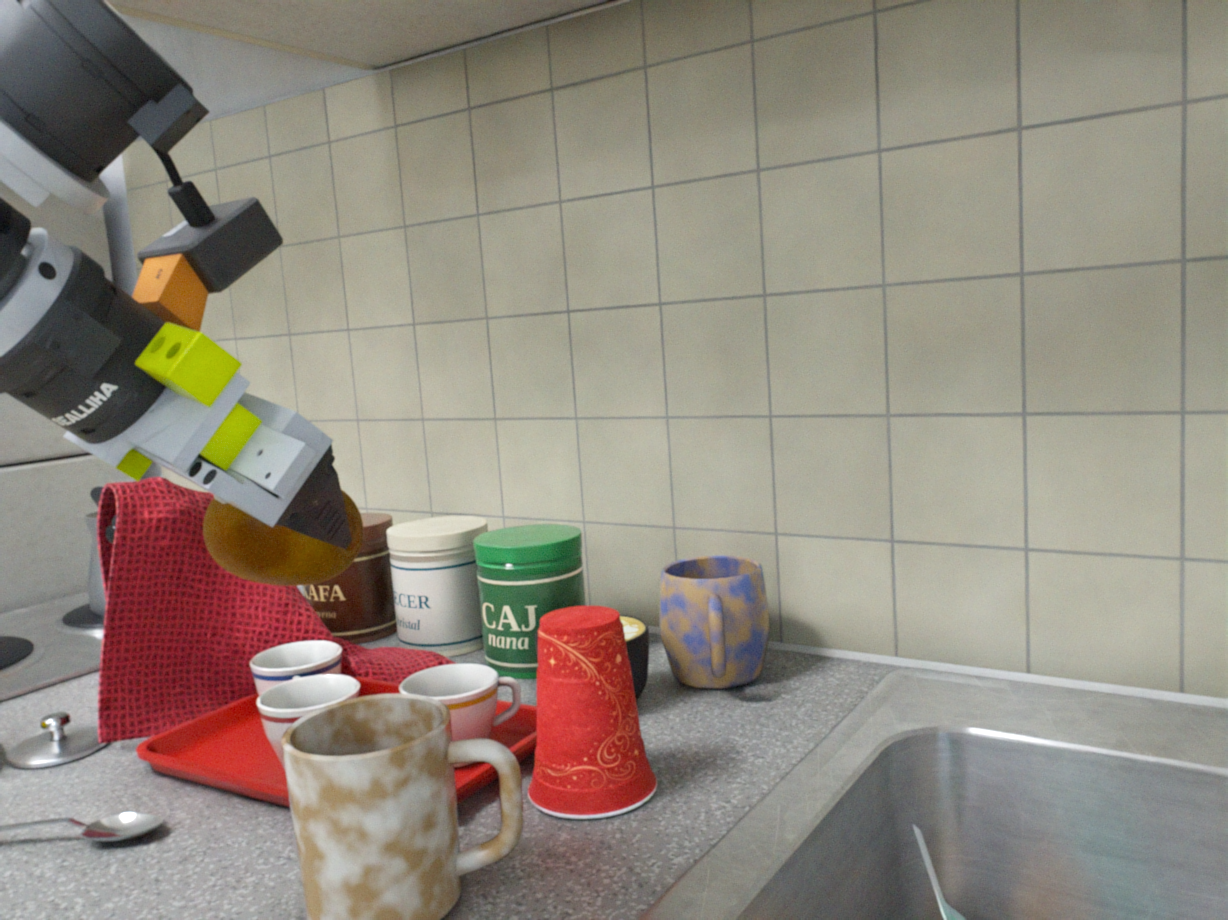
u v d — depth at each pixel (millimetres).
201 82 1193
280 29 875
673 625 772
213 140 1180
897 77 739
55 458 1258
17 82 318
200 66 1189
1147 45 649
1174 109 646
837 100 766
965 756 667
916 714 695
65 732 755
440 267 1013
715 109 822
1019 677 750
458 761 493
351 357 1104
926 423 764
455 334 1015
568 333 937
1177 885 603
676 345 875
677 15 829
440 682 697
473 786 616
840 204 776
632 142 870
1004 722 672
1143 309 672
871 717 695
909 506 780
